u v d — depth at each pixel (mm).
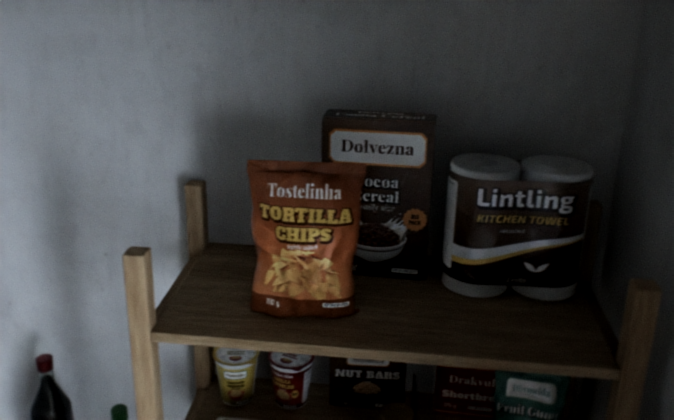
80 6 1300
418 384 1468
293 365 1355
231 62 1295
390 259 1245
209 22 1276
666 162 1036
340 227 1057
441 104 1267
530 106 1246
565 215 1123
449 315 1134
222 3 1262
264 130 1330
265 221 1080
